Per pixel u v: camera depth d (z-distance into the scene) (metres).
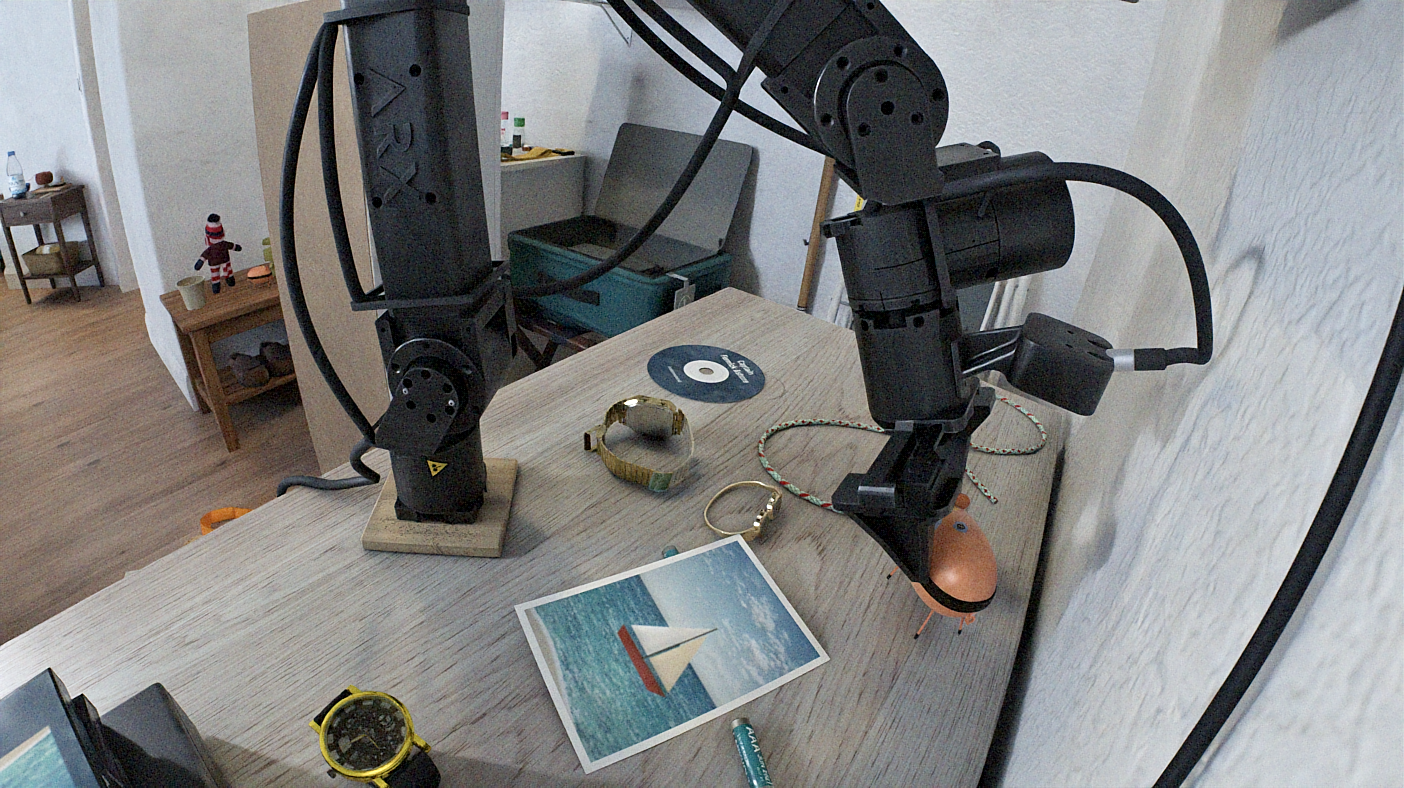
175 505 1.408
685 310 0.740
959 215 0.253
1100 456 0.412
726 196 1.441
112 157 1.679
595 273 0.362
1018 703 0.324
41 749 0.128
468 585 0.342
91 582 1.118
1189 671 0.144
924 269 0.266
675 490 0.443
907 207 0.267
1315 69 0.164
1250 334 0.192
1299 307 0.152
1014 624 0.355
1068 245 0.253
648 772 0.258
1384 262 0.104
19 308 2.314
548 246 1.379
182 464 1.556
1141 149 0.749
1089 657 0.243
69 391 1.766
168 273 1.571
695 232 1.491
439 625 0.313
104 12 1.218
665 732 0.276
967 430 0.349
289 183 0.239
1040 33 0.961
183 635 0.268
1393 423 0.088
